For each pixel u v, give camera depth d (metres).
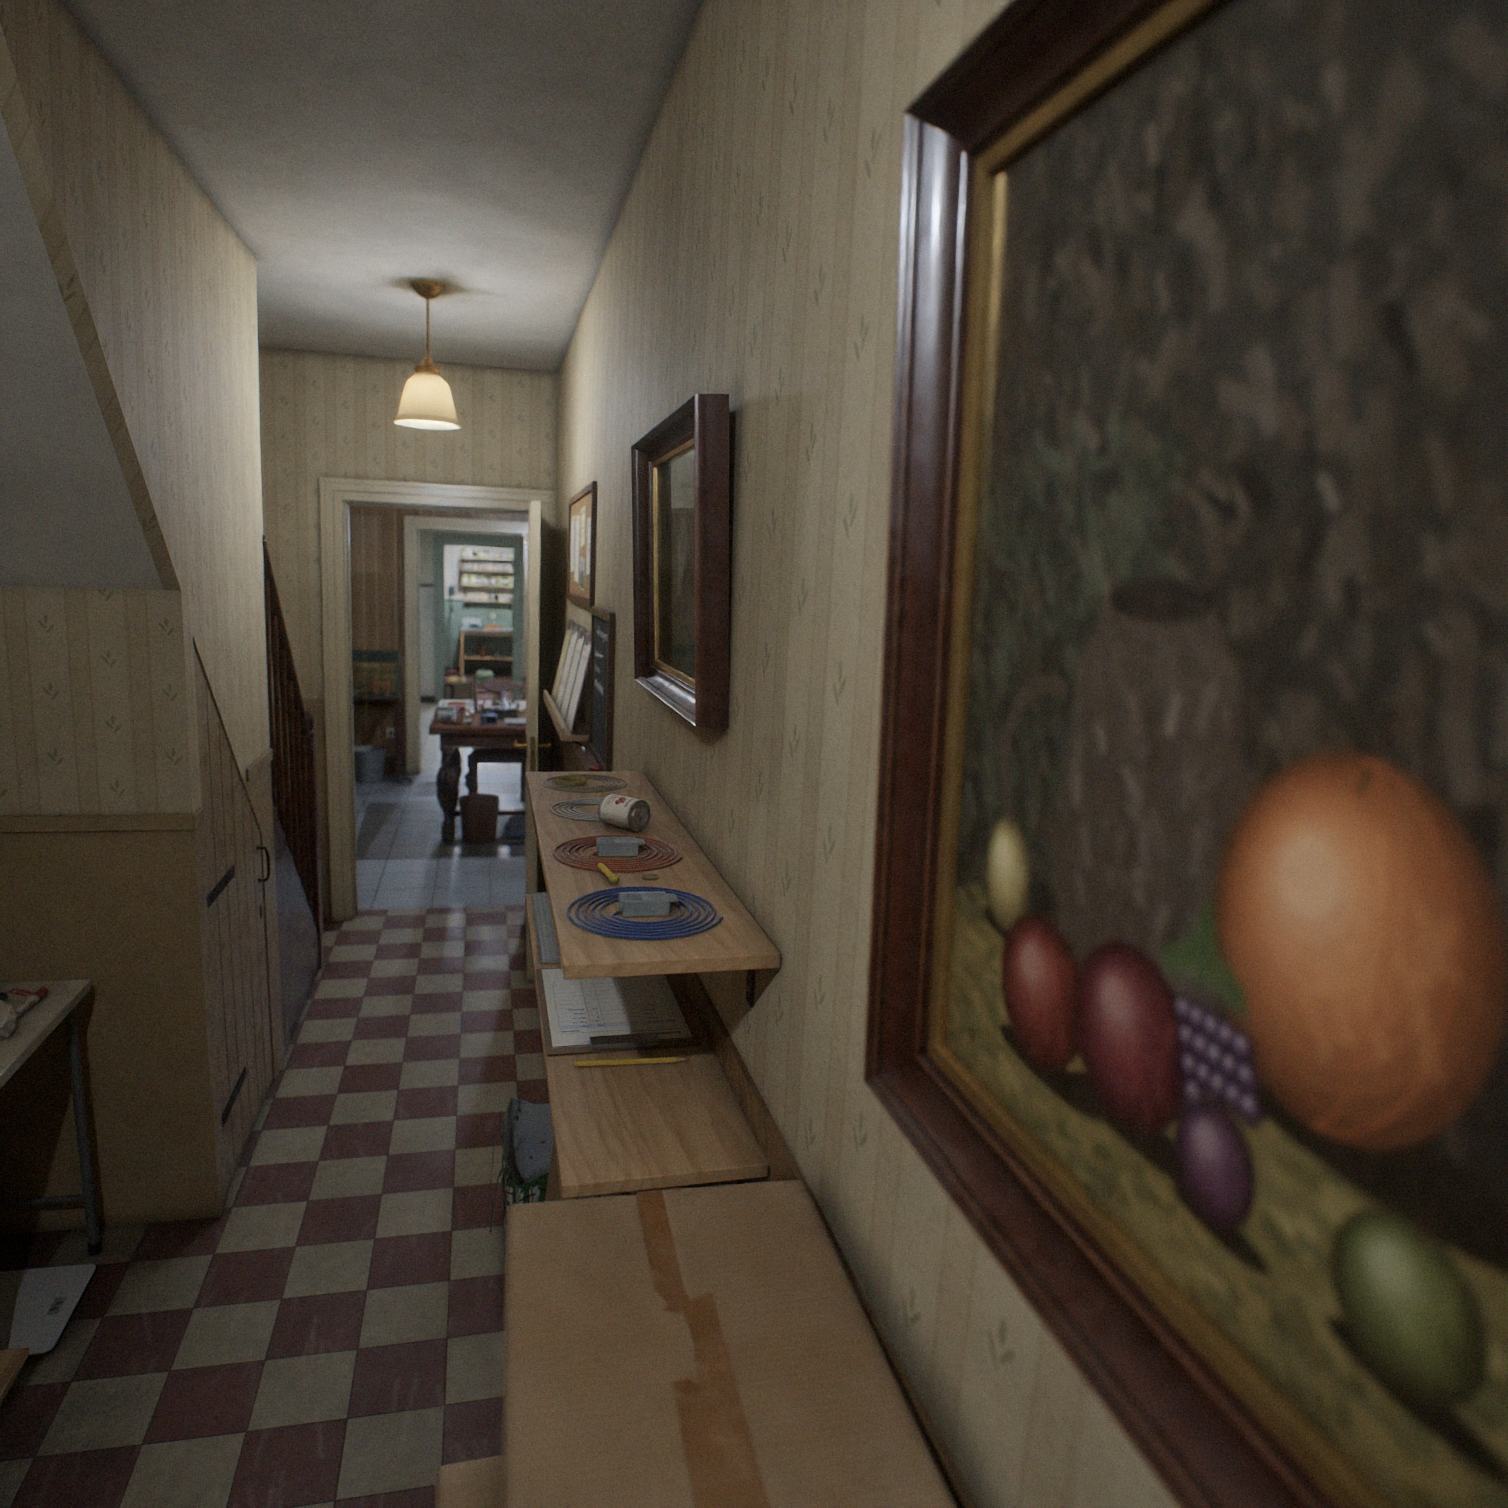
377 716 8.264
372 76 1.857
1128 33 0.466
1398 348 0.344
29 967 2.420
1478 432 0.316
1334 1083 0.382
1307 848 0.393
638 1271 0.863
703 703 1.382
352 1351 2.225
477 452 4.693
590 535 3.077
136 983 2.492
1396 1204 0.354
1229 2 0.413
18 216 1.619
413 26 1.674
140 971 2.489
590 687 3.069
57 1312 2.242
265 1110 3.194
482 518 8.181
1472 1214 0.325
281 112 2.021
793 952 1.102
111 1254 2.481
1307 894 0.393
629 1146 1.211
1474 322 0.316
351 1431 2.011
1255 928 0.421
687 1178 1.165
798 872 1.085
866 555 0.891
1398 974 0.353
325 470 4.541
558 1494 0.643
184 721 2.408
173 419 2.273
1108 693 0.519
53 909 2.410
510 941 4.774
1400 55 0.335
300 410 4.467
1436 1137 0.338
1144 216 0.475
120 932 2.460
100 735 2.365
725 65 1.415
